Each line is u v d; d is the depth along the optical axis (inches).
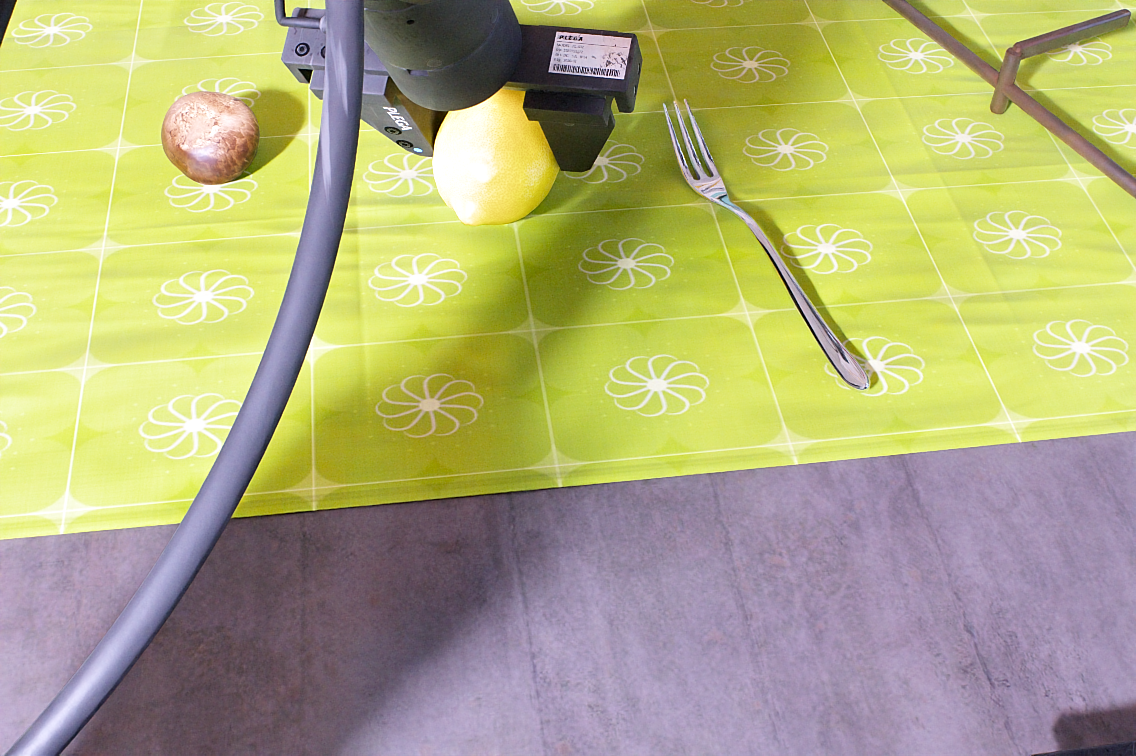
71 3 30.84
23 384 22.56
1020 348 23.82
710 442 22.10
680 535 20.83
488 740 18.33
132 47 29.63
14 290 24.14
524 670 19.10
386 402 22.51
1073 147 27.00
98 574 20.01
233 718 18.44
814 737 18.49
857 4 31.69
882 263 25.29
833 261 25.29
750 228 25.08
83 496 20.96
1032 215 26.42
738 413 22.56
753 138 27.88
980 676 19.22
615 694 18.88
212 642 19.26
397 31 18.97
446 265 24.91
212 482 8.15
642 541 20.73
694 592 20.11
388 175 26.70
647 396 22.77
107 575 20.00
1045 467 21.98
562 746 18.30
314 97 28.47
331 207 8.44
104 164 26.72
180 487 21.14
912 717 18.74
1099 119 28.76
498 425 22.23
